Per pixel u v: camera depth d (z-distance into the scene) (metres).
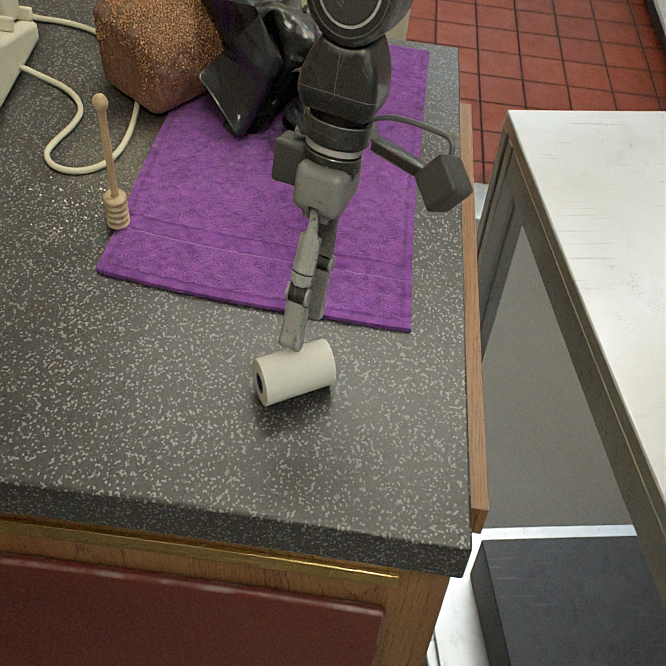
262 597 0.627
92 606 0.662
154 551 0.607
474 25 3.033
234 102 0.768
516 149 0.853
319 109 0.479
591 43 3.014
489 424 1.797
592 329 0.673
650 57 2.979
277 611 0.638
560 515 1.661
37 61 0.851
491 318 1.041
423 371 0.621
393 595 0.622
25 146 0.756
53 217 0.696
